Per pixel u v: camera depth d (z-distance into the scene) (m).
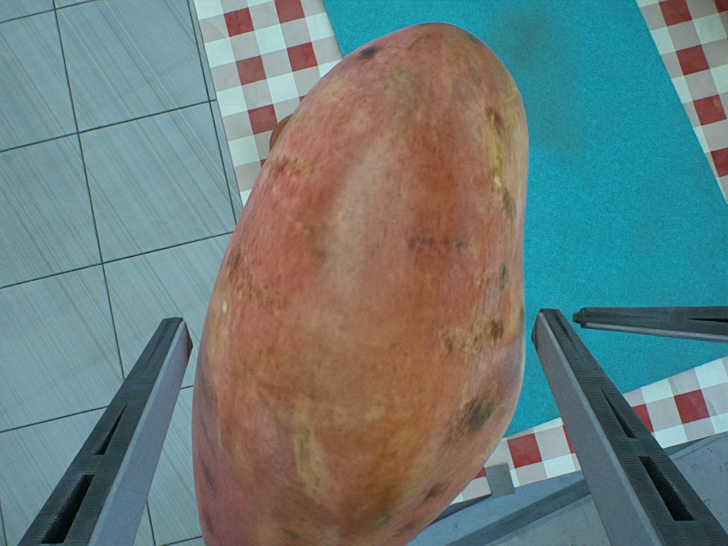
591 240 0.436
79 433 1.165
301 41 0.464
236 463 0.102
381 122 0.087
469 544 0.625
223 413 0.100
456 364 0.091
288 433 0.090
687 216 0.436
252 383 0.092
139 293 1.194
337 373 0.086
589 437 0.085
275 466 0.094
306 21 0.466
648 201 0.439
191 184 1.218
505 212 0.095
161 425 0.091
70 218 1.216
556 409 0.423
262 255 0.091
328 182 0.088
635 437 0.081
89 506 0.071
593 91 0.449
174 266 1.199
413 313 0.087
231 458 0.103
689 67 0.453
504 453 0.424
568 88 0.450
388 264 0.087
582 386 0.090
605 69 0.451
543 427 0.425
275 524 0.105
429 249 0.087
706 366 0.427
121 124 1.237
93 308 1.193
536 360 0.427
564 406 0.095
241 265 0.096
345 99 0.090
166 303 1.191
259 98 0.460
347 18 0.462
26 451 1.164
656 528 0.068
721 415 0.423
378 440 0.089
